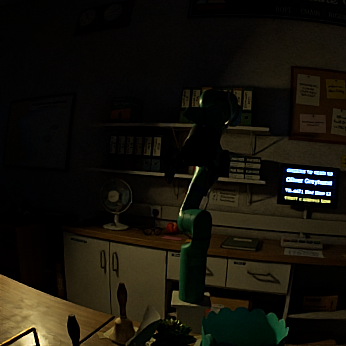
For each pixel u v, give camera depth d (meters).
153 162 2.214
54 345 0.611
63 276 2.216
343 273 2.188
